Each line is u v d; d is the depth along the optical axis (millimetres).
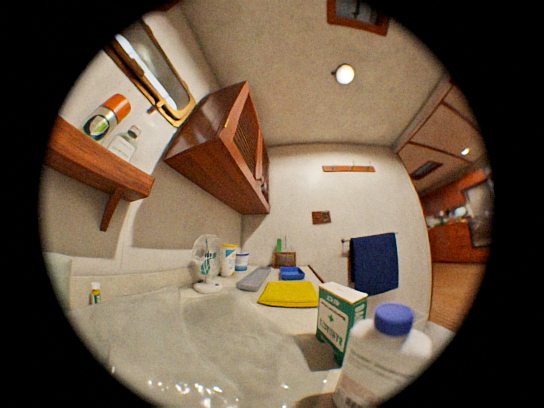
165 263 259
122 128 125
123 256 143
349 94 502
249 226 902
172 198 316
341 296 102
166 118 245
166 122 253
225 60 355
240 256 607
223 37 221
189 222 390
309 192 890
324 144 1020
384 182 759
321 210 824
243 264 602
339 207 798
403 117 470
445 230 782
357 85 418
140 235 198
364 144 925
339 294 109
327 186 873
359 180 825
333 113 690
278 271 626
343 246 702
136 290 142
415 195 620
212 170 346
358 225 720
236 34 217
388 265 492
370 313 468
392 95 363
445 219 930
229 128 265
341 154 943
